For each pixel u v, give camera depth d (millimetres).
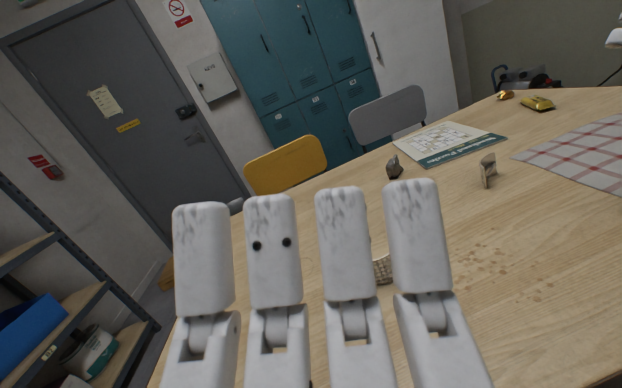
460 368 52
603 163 376
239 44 1547
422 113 1231
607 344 205
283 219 63
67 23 1742
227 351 60
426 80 1849
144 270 2280
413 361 56
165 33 1858
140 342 1446
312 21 1572
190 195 2330
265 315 63
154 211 2325
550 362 209
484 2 1932
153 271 2362
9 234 1453
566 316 232
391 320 296
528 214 350
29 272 1464
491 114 701
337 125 1838
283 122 1760
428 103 1916
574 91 621
